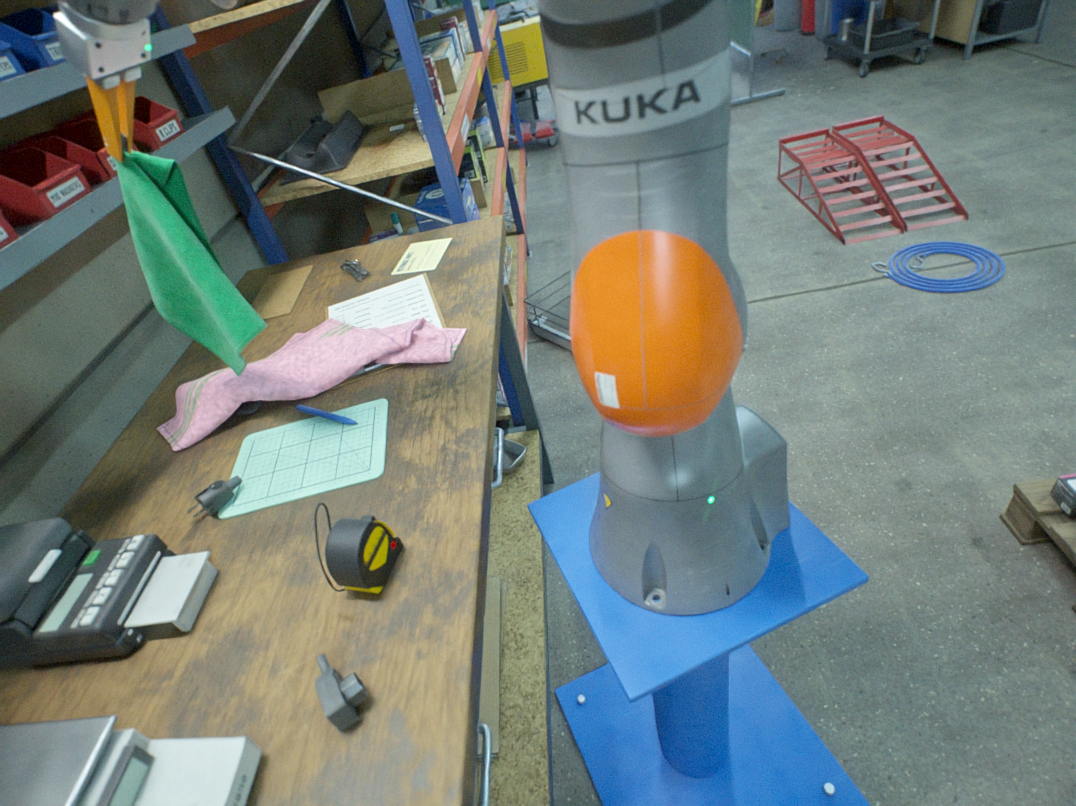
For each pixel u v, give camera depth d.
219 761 0.505
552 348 2.523
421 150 1.574
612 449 0.687
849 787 1.137
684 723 1.048
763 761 1.202
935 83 3.824
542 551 1.450
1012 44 4.045
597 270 0.476
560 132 0.470
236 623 0.665
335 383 0.984
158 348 1.188
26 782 0.478
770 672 1.339
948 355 1.962
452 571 0.652
